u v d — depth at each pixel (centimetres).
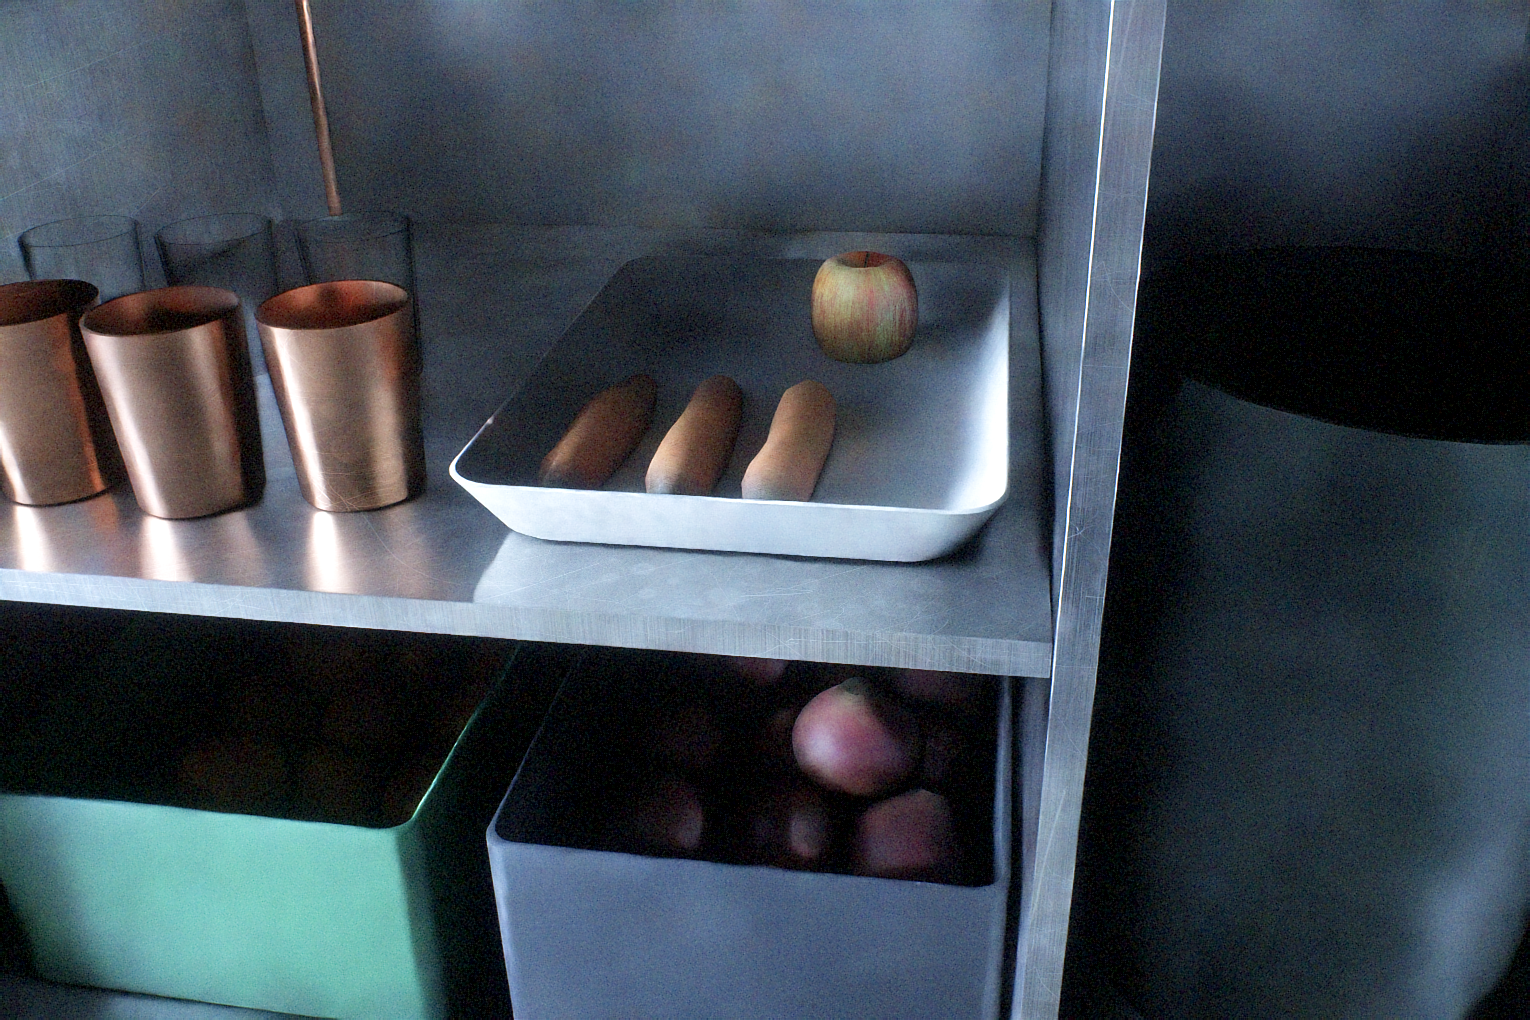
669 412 77.9
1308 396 86.0
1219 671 68.2
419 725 103.3
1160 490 68.3
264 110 115.0
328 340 63.6
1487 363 80.6
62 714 88.6
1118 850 80.3
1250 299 83.0
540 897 75.8
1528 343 78.3
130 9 96.3
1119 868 80.7
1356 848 68.4
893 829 86.6
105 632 97.7
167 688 100.3
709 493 66.4
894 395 79.5
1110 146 46.7
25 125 86.4
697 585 61.3
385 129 114.1
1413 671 62.9
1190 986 78.1
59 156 89.9
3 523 68.2
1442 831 67.3
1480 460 57.3
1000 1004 75.8
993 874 84.5
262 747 91.3
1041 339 87.7
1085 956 87.5
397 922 78.7
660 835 88.2
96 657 92.1
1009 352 75.3
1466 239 103.9
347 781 94.2
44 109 88.1
